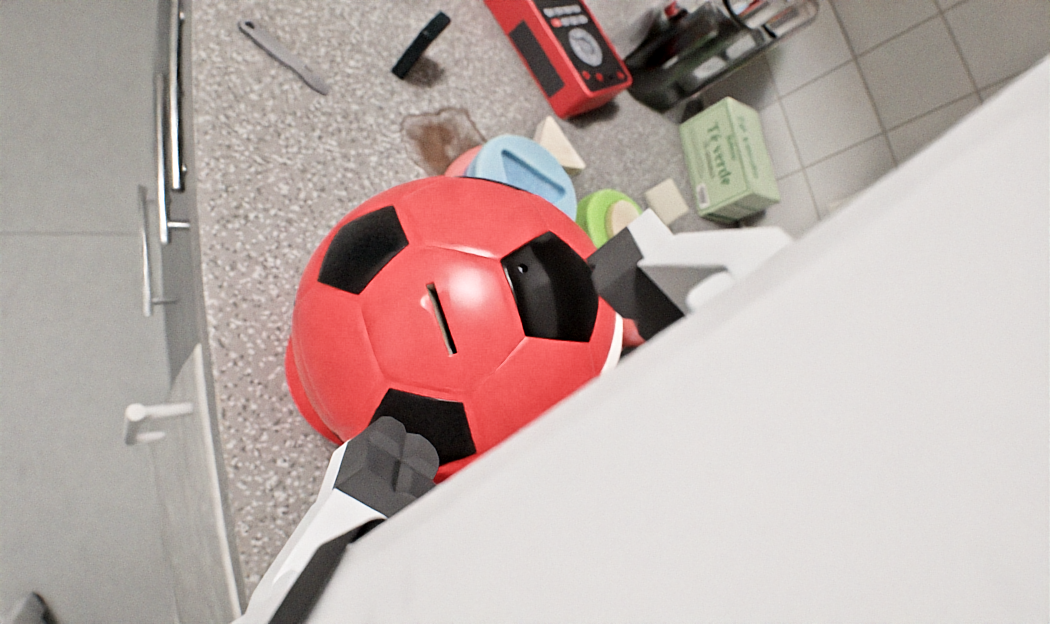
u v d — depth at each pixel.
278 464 0.318
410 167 0.431
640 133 0.642
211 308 0.317
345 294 0.221
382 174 0.414
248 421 0.314
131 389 0.991
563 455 0.050
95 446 0.929
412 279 0.214
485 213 0.232
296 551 0.096
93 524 0.893
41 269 0.938
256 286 0.337
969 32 0.511
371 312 0.214
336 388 0.225
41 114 0.986
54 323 0.933
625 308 0.089
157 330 1.046
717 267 0.068
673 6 0.601
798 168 0.665
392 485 0.107
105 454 0.936
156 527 0.956
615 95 0.587
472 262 0.217
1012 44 0.482
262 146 0.361
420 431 0.222
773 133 0.687
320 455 0.334
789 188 0.676
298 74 0.388
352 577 0.060
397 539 0.059
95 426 0.937
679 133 0.697
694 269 0.073
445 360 0.211
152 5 1.179
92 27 1.081
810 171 0.654
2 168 0.922
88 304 0.978
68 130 1.016
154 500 0.967
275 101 0.374
